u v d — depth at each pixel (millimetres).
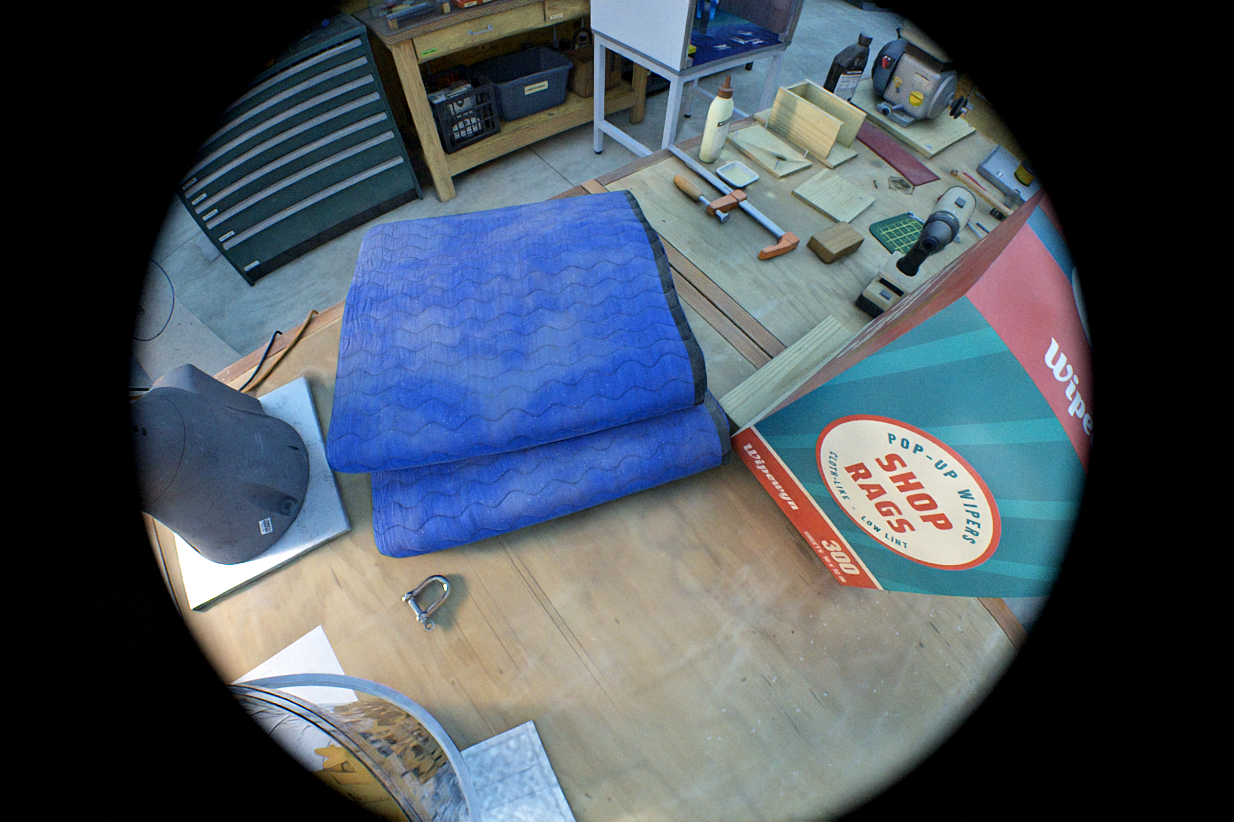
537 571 564
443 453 512
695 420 575
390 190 2096
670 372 533
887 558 446
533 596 550
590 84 2333
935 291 375
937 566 384
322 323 737
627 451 556
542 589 554
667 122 1919
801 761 463
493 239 689
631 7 1623
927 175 1031
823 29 3844
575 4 1811
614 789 449
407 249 674
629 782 453
